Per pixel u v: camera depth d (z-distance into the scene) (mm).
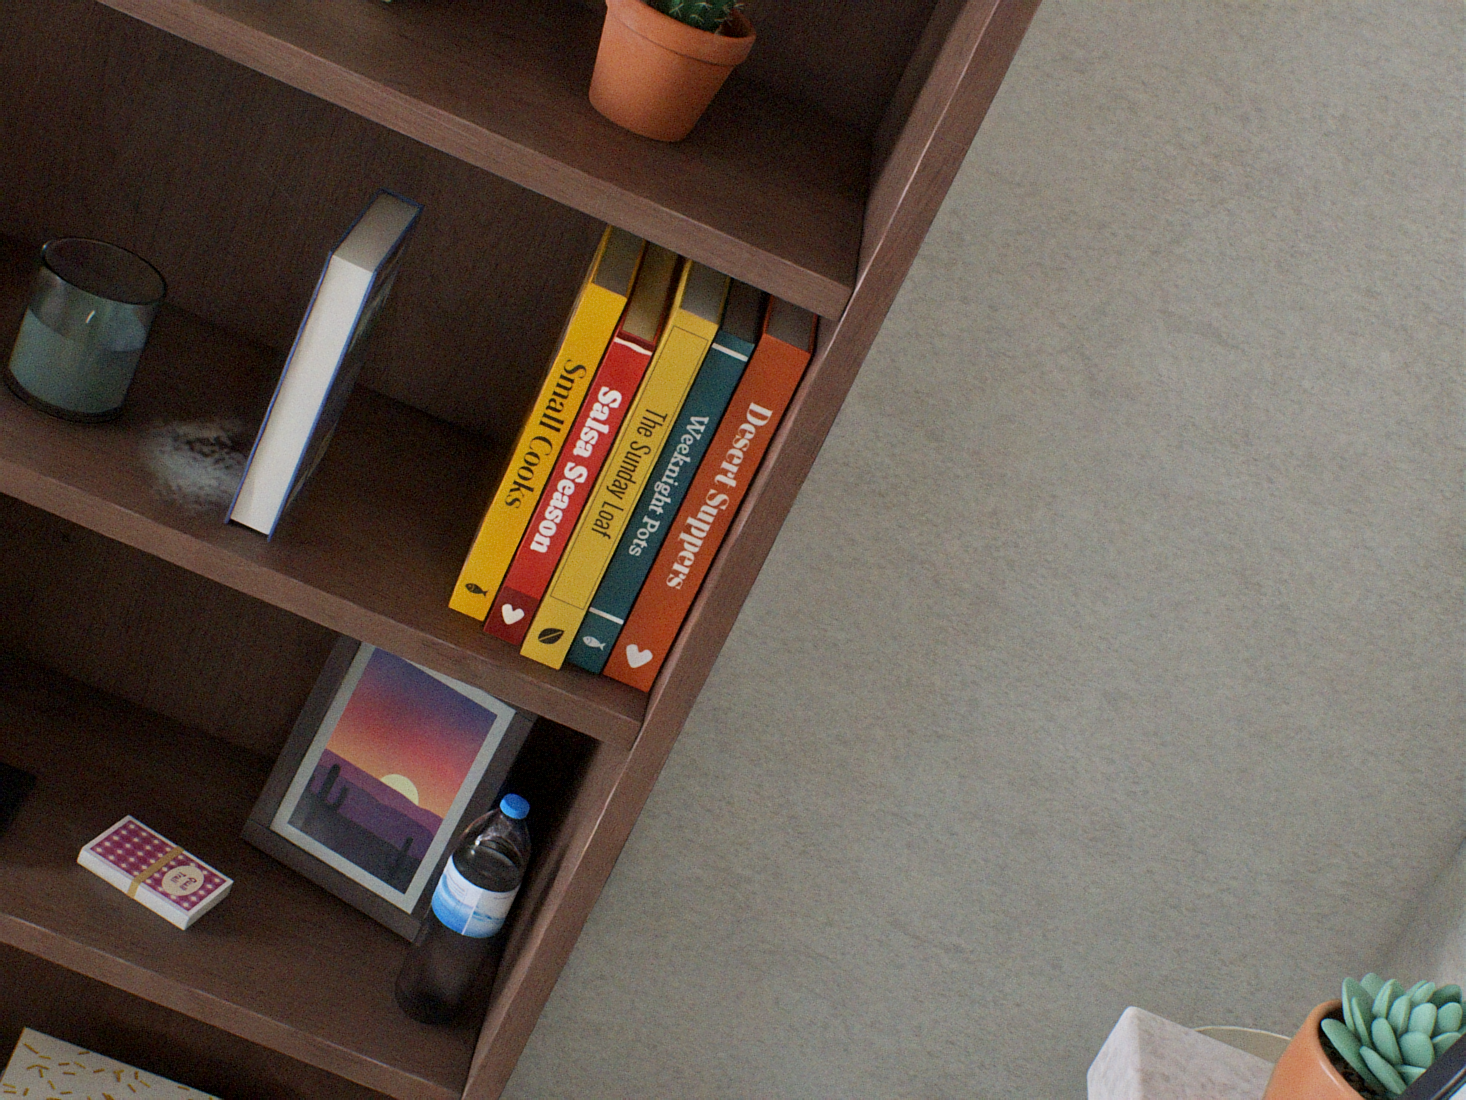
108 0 1553
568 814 1956
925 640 2032
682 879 2138
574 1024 2204
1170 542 1982
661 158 1645
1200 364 1922
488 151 1572
